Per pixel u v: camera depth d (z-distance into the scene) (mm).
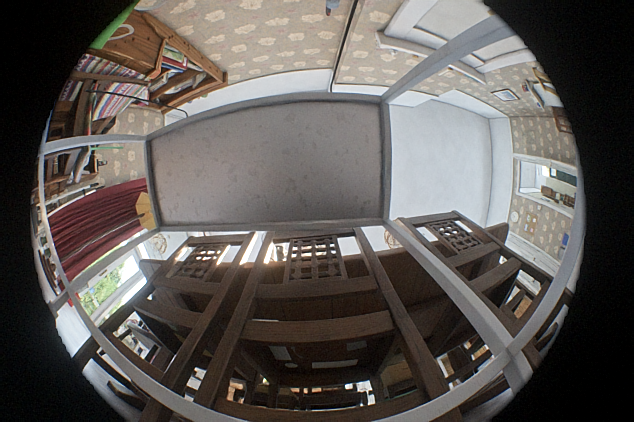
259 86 1853
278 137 449
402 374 632
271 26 721
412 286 622
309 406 617
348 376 389
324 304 644
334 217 518
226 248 626
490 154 2342
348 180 484
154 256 2584
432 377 118
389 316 286
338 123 434
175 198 505
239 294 639
